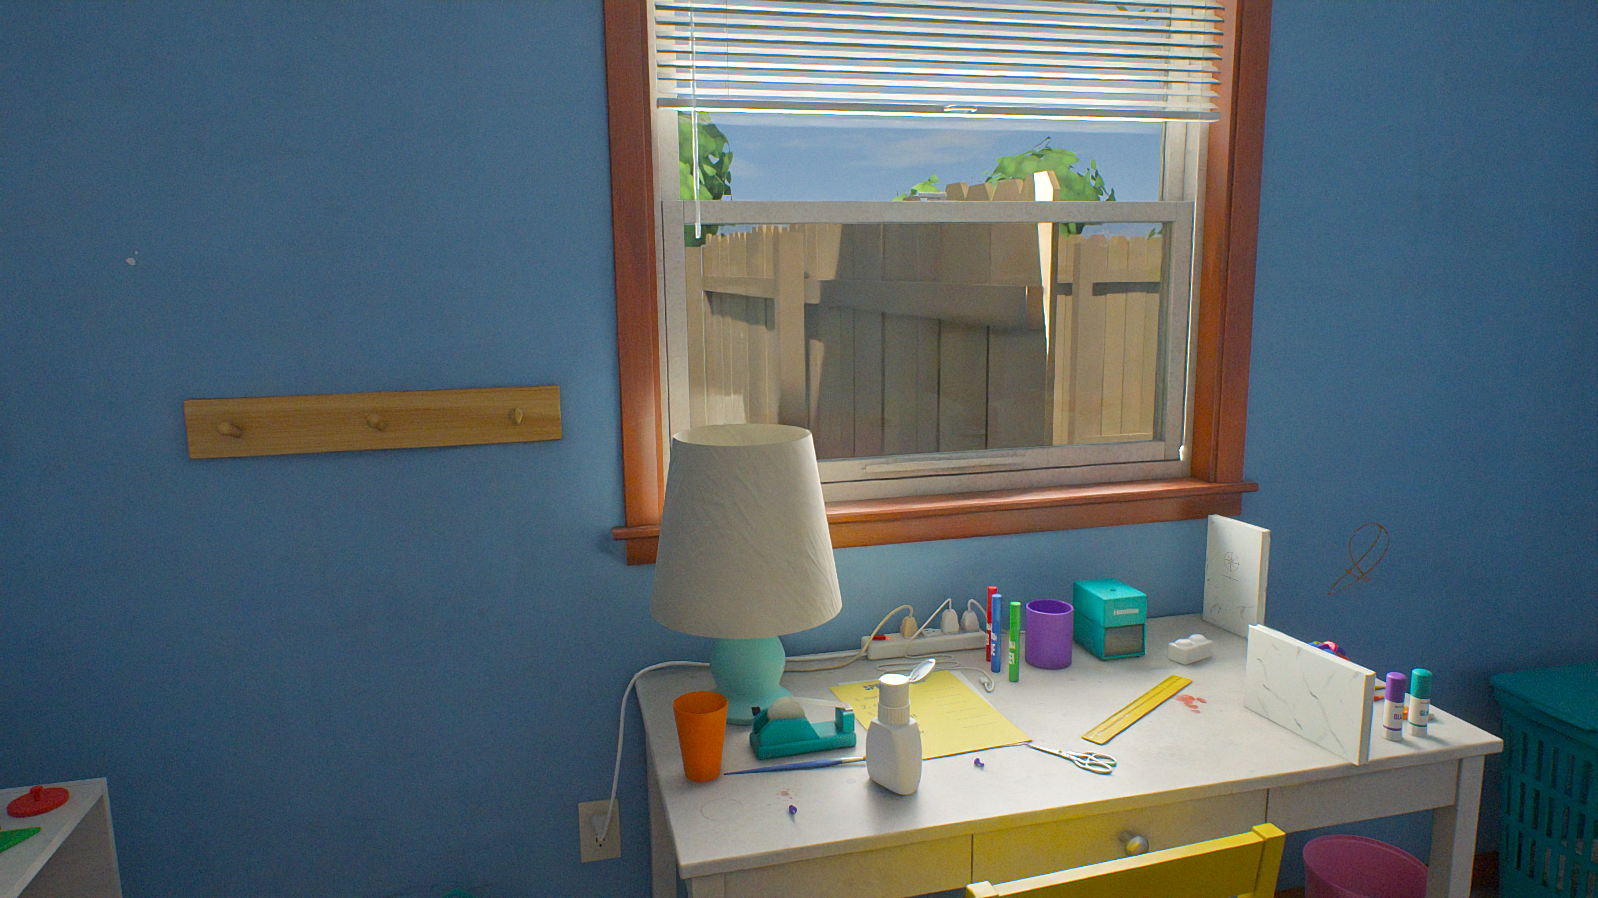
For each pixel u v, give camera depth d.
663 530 1.532
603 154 1.629
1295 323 1.992
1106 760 1.435
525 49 1.577
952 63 1.755
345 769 1.687
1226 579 1.924
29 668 1.548
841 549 1.837
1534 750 2.072
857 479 1.897
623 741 1.796
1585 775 2.253
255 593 1.609
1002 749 1.471
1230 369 1.964
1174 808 1.382
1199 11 1.927
